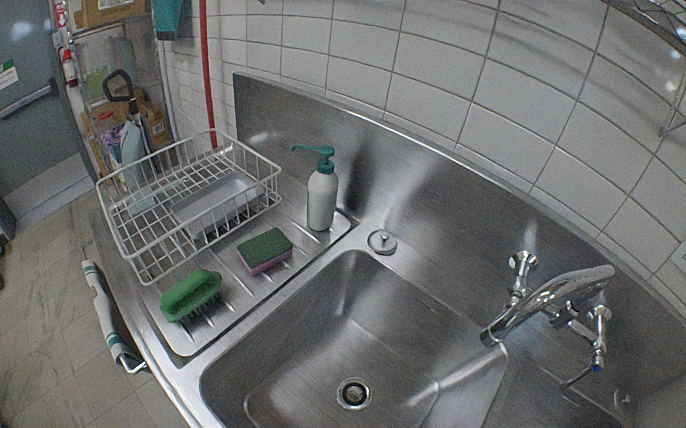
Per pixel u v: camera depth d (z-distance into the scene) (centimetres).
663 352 18.6
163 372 31.8
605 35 17.2
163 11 70.3
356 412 52.0
